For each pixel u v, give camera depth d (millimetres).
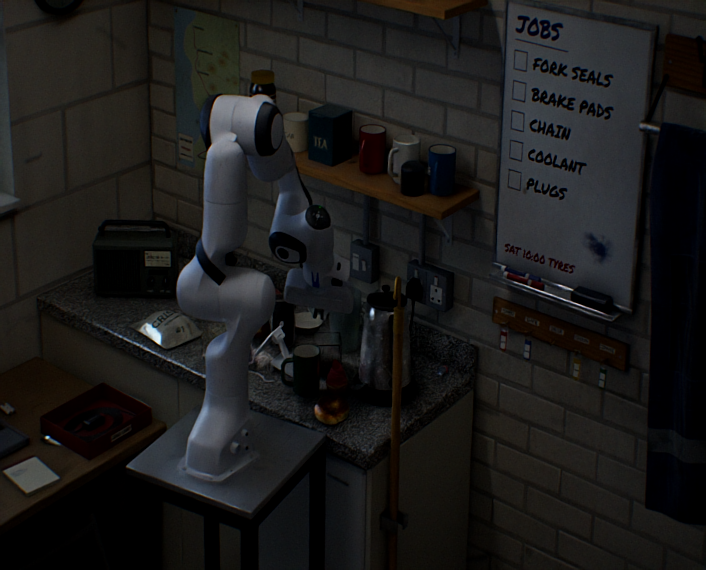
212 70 4205
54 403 3933
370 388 3599
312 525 3434
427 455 3630
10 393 3979
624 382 3480
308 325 4002
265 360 3808
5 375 4077
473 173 3648
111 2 4213
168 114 4390
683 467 3214
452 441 3735
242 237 3117
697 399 3151
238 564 3818
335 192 3986
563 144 3427
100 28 4193
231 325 3146
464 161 3657
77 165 4216
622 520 3578
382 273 3940
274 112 3100
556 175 3461
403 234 3854
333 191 3990
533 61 3432
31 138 4040
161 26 4322
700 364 3126
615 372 3491
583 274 3473
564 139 3422
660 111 3250
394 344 3335
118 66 4285
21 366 4131
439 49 3633
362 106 3848
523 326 3627
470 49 3565
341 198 3980
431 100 3689
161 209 4510
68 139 4164
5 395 3968
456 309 3786
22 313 4138
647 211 3330
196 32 4215
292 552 3658
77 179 4227
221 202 3070
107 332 3955
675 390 3219
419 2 3398
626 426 3505
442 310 3765
